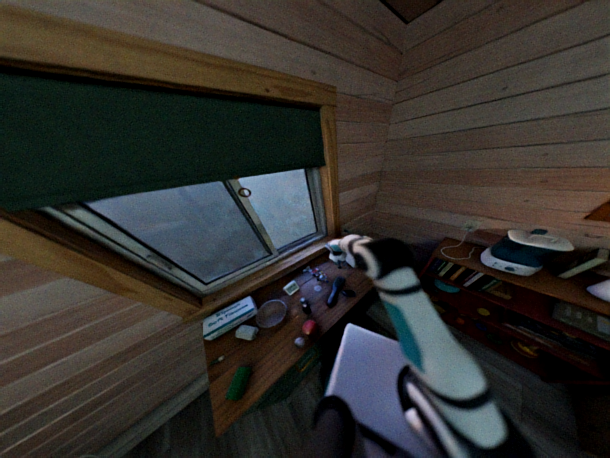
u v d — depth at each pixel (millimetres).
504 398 841
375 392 314
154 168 393
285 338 627
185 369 839
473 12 543
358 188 1061
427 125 807
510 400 833
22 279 348
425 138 844
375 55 640
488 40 554
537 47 501
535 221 730
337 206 977
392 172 1087
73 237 386
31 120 271
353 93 662
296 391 948
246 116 465
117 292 462
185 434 835
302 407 884
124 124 334
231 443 793
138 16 286
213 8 337
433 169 904
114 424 715
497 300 826
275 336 638
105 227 434
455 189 881
